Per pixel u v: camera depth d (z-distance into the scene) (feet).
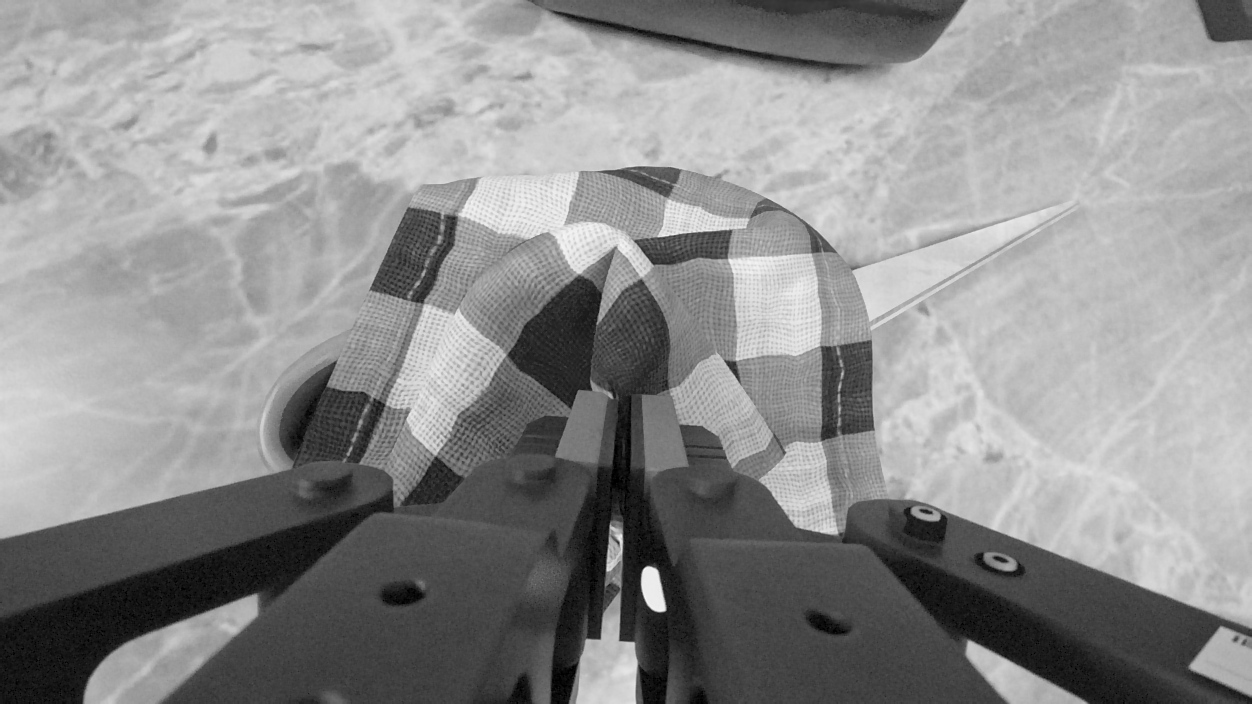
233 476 0.442
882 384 0.505
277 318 0.467
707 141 0.532
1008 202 0.550
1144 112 0.584
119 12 0.501
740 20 0.473
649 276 0.356
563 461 0.224
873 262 0.525
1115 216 0.558
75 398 0.442
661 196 0.488
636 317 0.349
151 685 0.412
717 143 0.532
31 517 0.424
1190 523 0.508
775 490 0.469
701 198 0.500
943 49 0.575
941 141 0.555
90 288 0.458
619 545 0.371
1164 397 0.528
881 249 0.528
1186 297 0.549
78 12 0.498
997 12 0.589
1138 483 0.510
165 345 0.455
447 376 0.361
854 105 0.553
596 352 0.354
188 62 0.499
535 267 0.371
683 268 0.439
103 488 0.432
